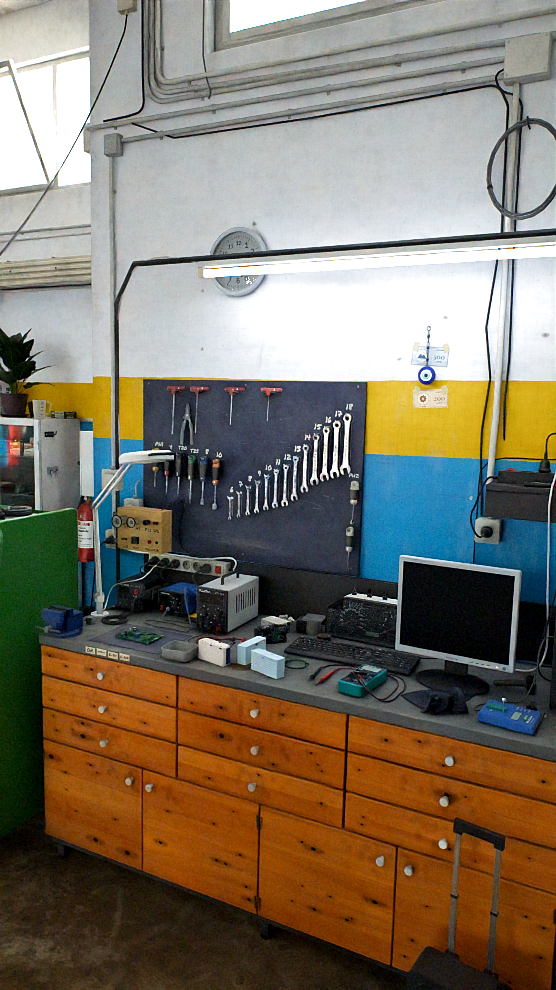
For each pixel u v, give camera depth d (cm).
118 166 300.5
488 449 245.8
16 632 264.4
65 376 506.0
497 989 177.1
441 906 202.5
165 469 299.8
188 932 239.7
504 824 191.8
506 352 239.7
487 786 193.9
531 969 192.8
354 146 255.0
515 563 245.9
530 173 230.4
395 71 245.8
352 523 265.7
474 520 250.6
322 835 217.3
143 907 250.9
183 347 296.0
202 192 284.1
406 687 220.2
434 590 222.5
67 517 284.0
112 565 325.6
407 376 255.5
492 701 204.6
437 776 198.8
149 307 301.3
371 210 254.8
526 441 240.0
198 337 292.3
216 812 234.2
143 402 305.8
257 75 268.4
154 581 294.7
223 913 248.9
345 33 252.0
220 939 236.9
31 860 274.6
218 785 232.6
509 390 240.6
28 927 240.2
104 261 309.0
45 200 496.7
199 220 286.1
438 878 201.9
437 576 221.6
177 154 287.3
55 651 258.6
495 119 233.3
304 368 272.9
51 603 279.7
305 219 266.2
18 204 507.9
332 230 262.0
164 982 219.0
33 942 233.7
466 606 218.0
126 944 233.8
